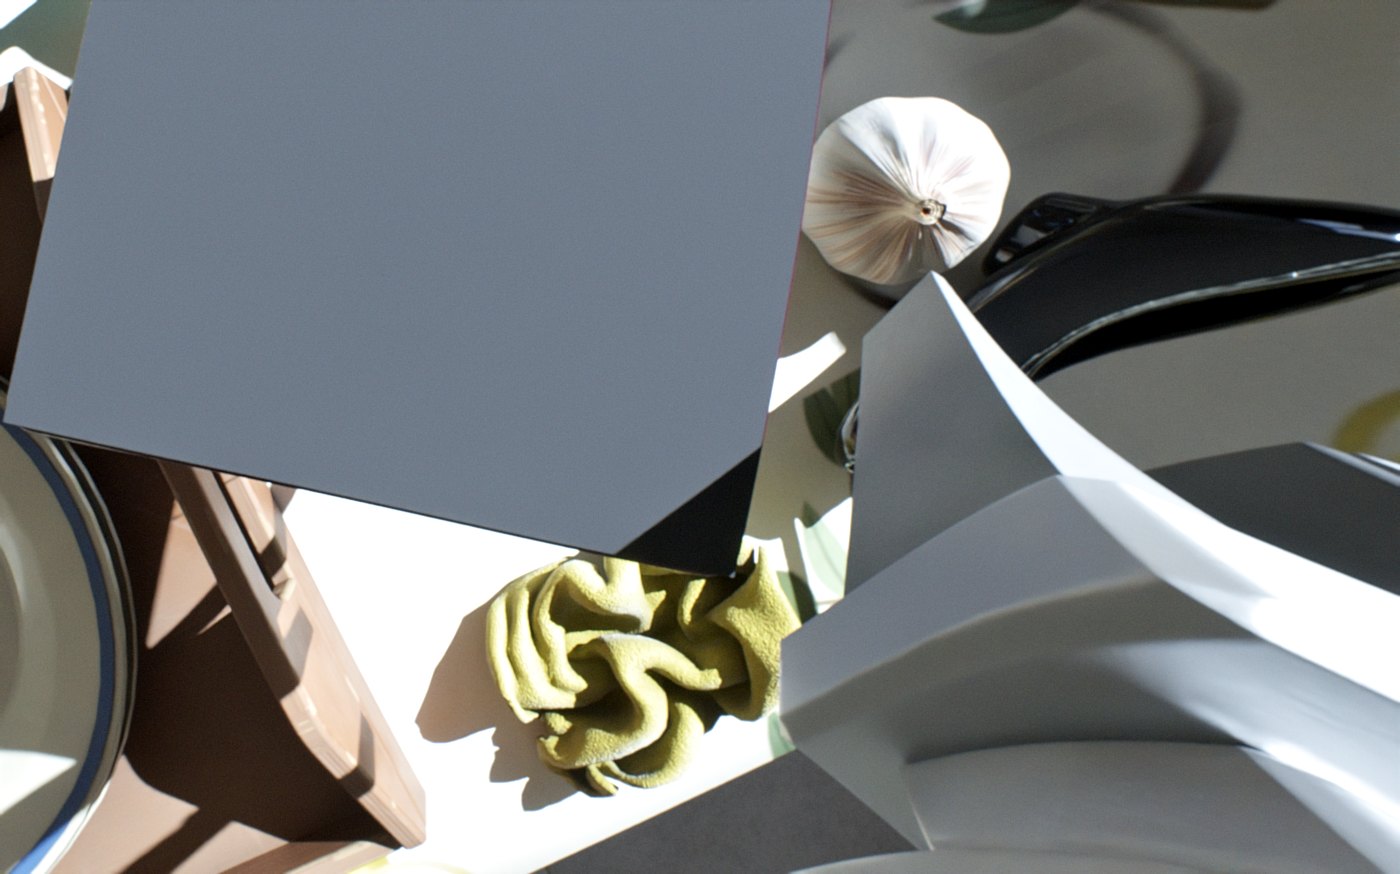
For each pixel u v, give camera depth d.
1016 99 0.238
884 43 0.241
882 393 0.100
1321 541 0.102
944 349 0.091
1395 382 0.230
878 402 0.099
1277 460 0.109
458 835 0.240
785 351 0.239
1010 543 0.051
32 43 0.262
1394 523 0.101
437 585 0.244
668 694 0.223
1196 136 0.234
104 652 0.215
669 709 0.222
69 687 0.219
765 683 0.202
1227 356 0.231
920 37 0.241
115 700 0.214
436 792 0.241
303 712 0.187
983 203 0.199
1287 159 0.233
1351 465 0.106
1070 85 0.237
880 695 0.053
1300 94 0.234
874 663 0.054
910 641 0.052
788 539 0.237
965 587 0.051
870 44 0.242
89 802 0.213
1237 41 0.235
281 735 0.238
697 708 0.217
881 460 0.086
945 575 0.053
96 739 0.214
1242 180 0.233
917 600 0.054
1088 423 0.232
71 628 0.219
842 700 0.055
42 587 0.223
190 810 0.239
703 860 0.952
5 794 0.220
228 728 0.239
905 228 0.202
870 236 0.209
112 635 0.215
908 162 0.198
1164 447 0.231
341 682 0.218
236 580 0.190
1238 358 0.231
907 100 0.206
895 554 0.069
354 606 0.245
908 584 0.056
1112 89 0.236
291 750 0.238
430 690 0.243
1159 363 0.232
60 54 0.261
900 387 0.096
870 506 0.080
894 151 0.201
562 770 0.232
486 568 0.243
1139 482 0.065
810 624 0.064
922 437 0.080
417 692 0.243
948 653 0.050
